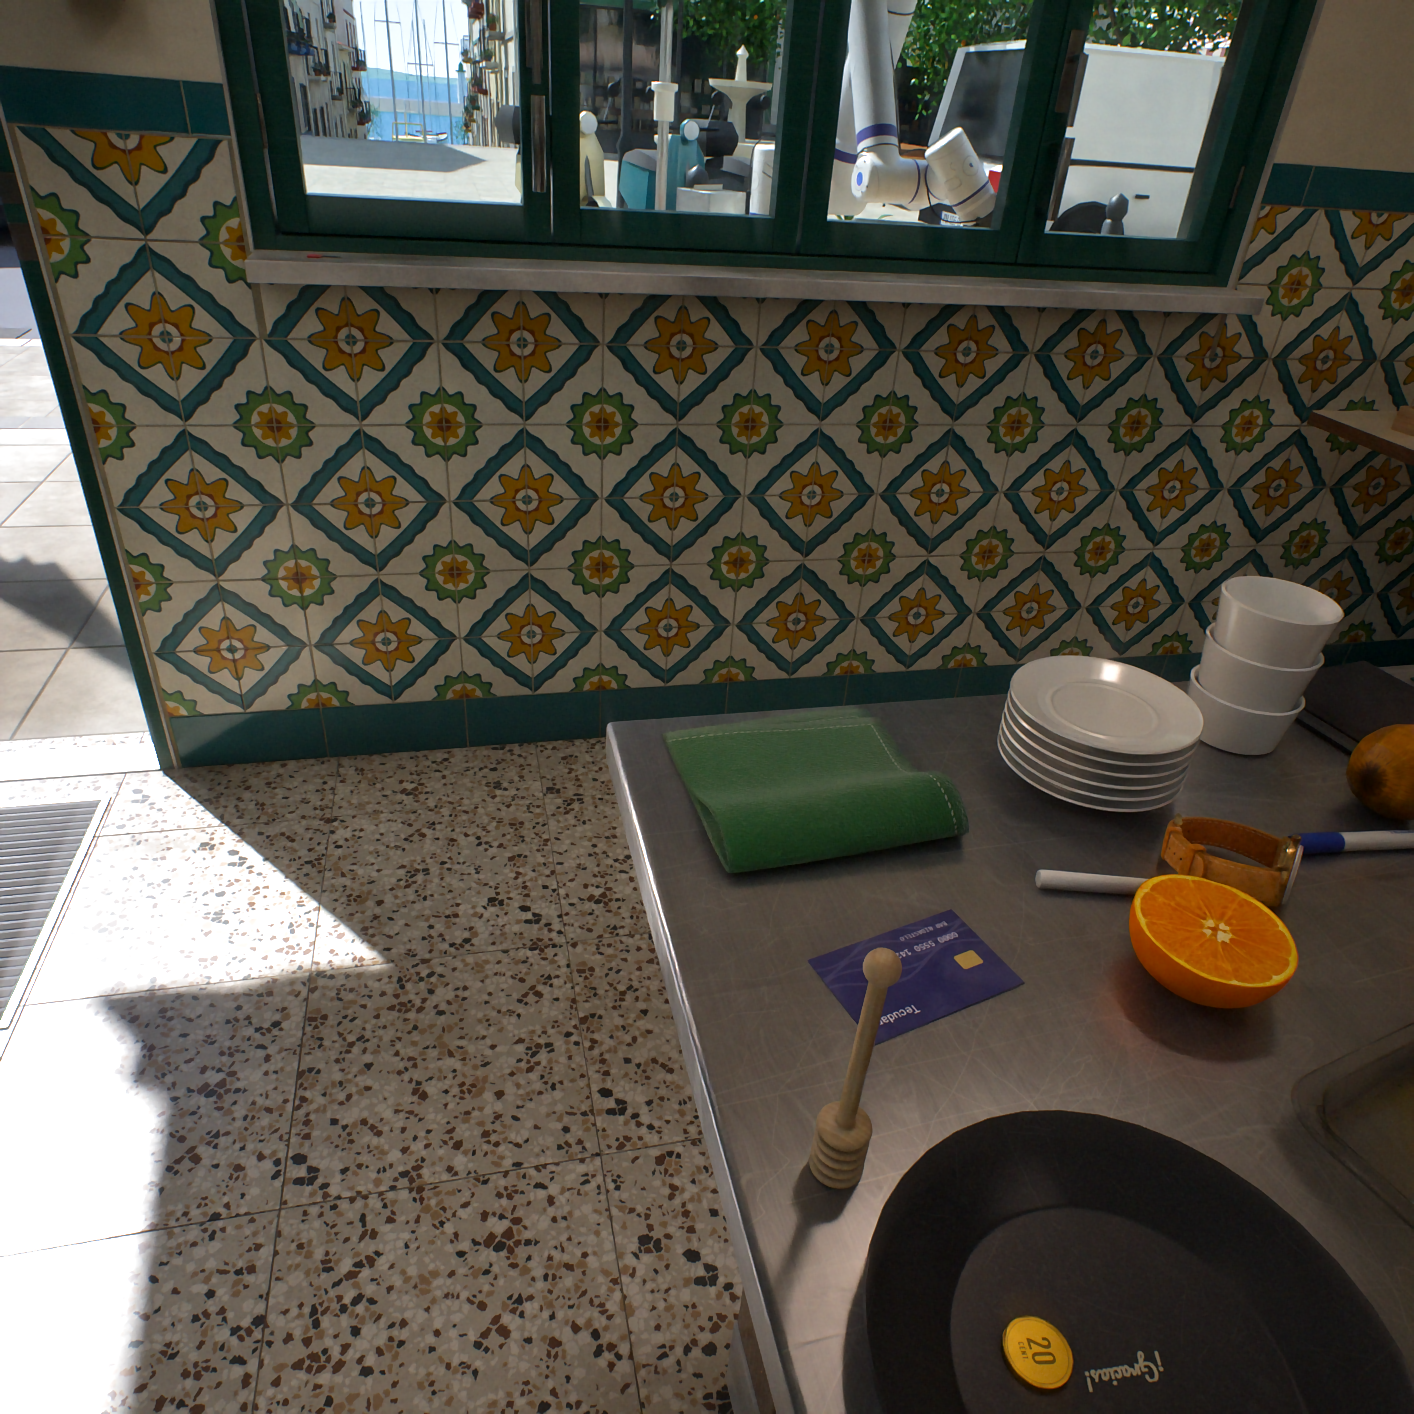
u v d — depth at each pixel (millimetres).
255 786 1935
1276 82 1785
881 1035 424
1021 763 576
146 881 1690
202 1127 1305
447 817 1897
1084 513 2159
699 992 439
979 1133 365
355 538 1810
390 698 1995
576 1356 1100
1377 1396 300
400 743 2054
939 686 2315
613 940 1652
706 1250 1214
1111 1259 343
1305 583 2420
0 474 3247
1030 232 1839
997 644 2291
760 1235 346
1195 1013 448
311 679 1933
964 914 494
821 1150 360
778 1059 411
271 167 1510
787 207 1717
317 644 1901
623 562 1961
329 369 1651
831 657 2200
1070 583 2249
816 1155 364
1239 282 1961
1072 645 2348
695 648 2104
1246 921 457
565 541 1910
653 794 561
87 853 1738
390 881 1735
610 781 2033
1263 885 494
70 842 1753
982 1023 435
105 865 1716
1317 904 518
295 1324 1107
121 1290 1125
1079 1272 338
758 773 575
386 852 1799
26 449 3467
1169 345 1996
